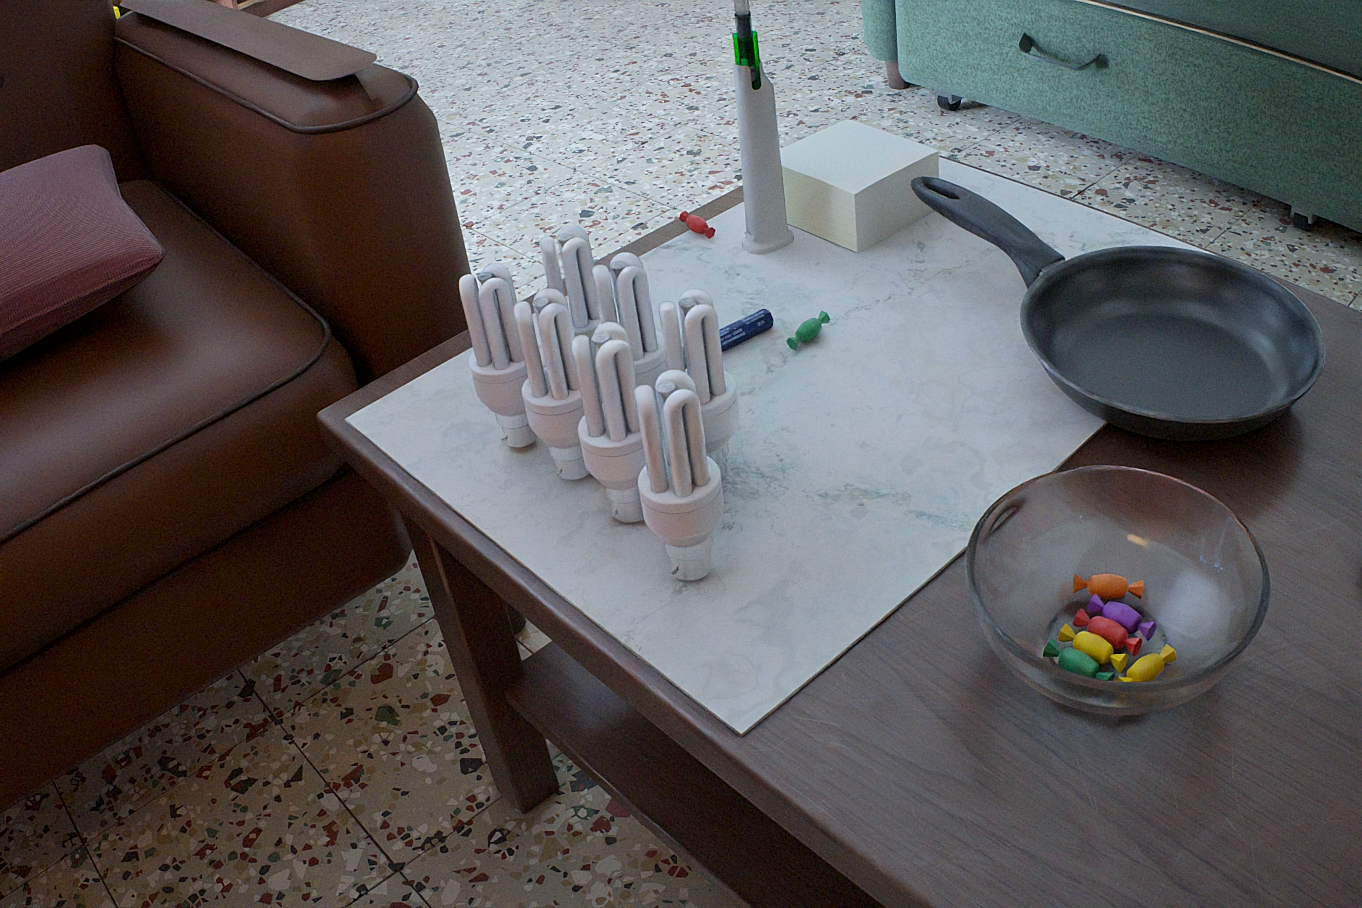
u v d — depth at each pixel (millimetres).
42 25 1213
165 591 935
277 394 900
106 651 917
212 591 965
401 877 1024
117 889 1031
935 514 671
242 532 965
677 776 887
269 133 934
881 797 530
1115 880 474
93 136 1299
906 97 2252
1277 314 740
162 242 1101
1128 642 556
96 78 1284
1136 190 1856
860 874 514
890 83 2290
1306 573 593
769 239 926
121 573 860
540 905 987
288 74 956
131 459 842
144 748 1177
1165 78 1736
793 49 2537
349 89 893
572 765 1106
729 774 571
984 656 587
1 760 881
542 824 1056
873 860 505
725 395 672
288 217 965
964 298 844
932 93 2256
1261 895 451
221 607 977
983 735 549
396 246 930
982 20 1963
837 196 898
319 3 3502
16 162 1245
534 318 897
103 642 912
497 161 2242
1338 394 708
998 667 580
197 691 1000
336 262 938
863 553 654
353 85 897
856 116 2202
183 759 1160
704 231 959
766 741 565
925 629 607
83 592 841
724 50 2581
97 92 1290
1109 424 717
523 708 962
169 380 889
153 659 951
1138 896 465
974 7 1961
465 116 2465
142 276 906
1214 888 460
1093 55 1823
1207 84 1679
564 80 2555
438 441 788
